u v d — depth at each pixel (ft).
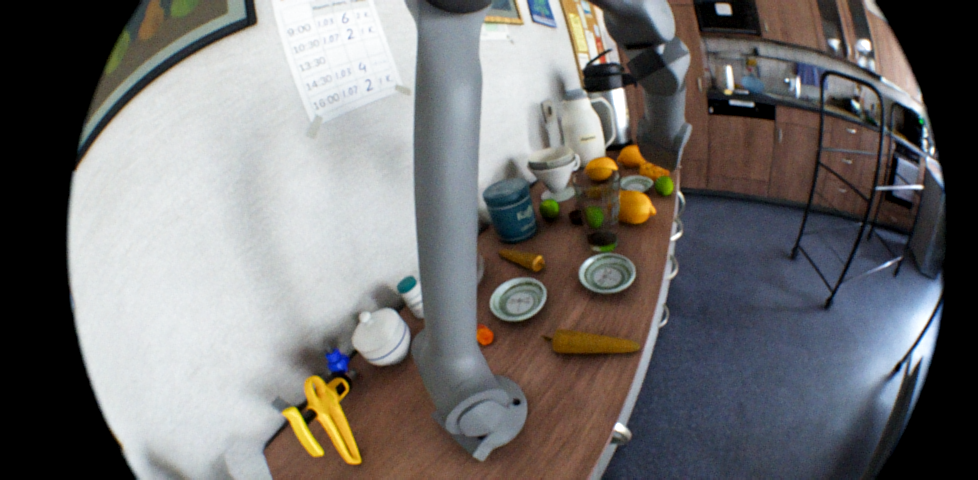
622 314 1.234
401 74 1.512
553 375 1.077
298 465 0.796
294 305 1.182
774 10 2.521
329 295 1.361
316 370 1.283
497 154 2.433
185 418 0.465
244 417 0.830
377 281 1.628
